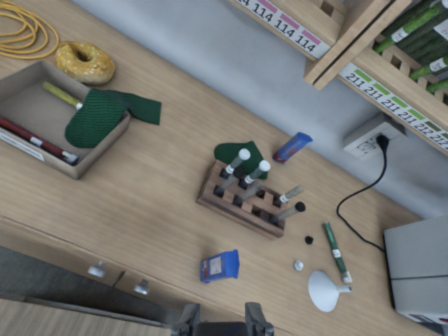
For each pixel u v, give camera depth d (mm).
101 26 579
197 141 540
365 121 601
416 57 402
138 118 491
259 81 600
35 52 467
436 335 583
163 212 428
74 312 443
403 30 339
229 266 319
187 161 503
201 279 391
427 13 310
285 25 360
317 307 475
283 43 513
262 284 446
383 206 750
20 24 482
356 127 622
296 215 567
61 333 424
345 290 448
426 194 735
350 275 553
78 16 561
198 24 533
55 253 612
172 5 517
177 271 391
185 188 471
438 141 440
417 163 656
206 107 606
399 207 789
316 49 375
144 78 560
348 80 402
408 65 399
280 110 649
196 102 599
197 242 430
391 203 779
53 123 413
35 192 356
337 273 539
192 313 172
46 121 410
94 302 1026
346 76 396
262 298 433
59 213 357
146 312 1091
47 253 666
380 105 421
